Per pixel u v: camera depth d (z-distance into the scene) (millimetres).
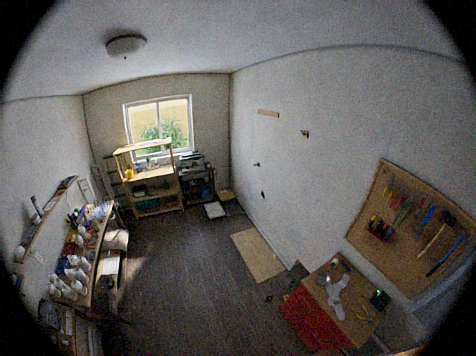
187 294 1369
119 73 1144
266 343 860
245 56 1291
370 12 193
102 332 485
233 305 1299
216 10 434
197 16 472
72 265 585
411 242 417
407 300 309
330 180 1042
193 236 2231
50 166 757
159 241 2050
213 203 2880
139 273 1478
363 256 743
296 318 889
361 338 309
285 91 1287
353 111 743
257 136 1948
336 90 810
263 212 2161
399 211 499
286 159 1507
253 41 865
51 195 735
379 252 626
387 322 368
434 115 259
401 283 403
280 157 1593
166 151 2622
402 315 281
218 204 2860
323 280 776
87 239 930
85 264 663
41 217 479
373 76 528
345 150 875
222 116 2665
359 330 366
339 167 947
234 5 396
